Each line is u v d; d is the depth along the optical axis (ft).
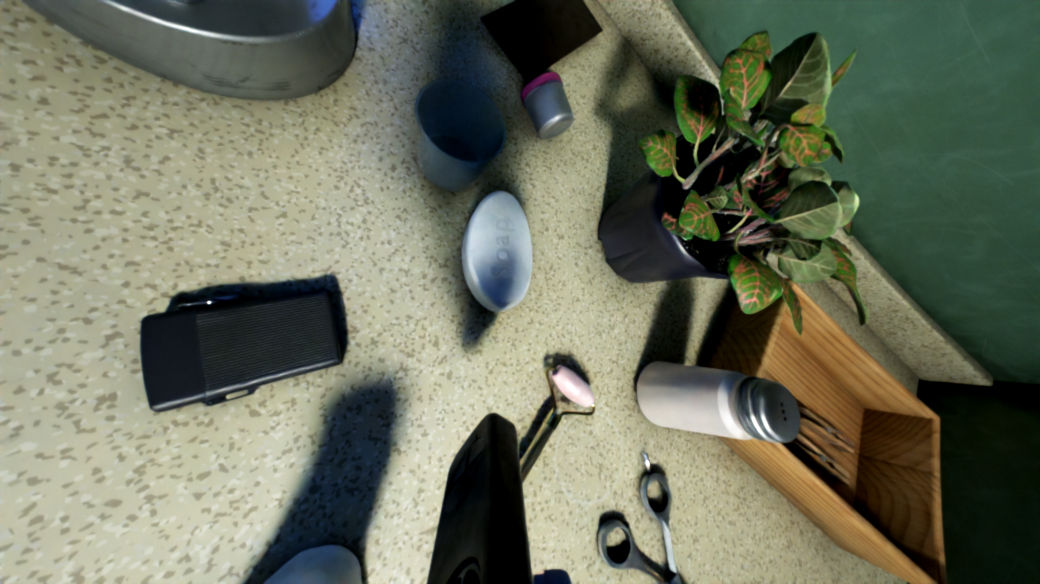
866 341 1.588
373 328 0.762
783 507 1.170
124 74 0.698
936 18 0.987
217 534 0.617
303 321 0.670
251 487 0.640
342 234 0.776
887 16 1.017
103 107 0.676
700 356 1.167
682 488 1.022
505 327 0.892
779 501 1.169
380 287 0.785
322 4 0.713
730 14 1.166
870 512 1.216
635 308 1.092
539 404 0.888
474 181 0.942
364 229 0.797
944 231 1.273
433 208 0.876
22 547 0.559
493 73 1.042
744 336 1.107
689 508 1.018
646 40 1.295
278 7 0.678
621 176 1.188
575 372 0.906
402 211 0.842
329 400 0.704
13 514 0.561
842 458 1.288
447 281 0.852
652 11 1.229
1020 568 1.253
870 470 1.278
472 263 0.800
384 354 0.760
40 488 0.570
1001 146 1.084
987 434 1.471
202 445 0.627
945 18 0.982
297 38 0.686
